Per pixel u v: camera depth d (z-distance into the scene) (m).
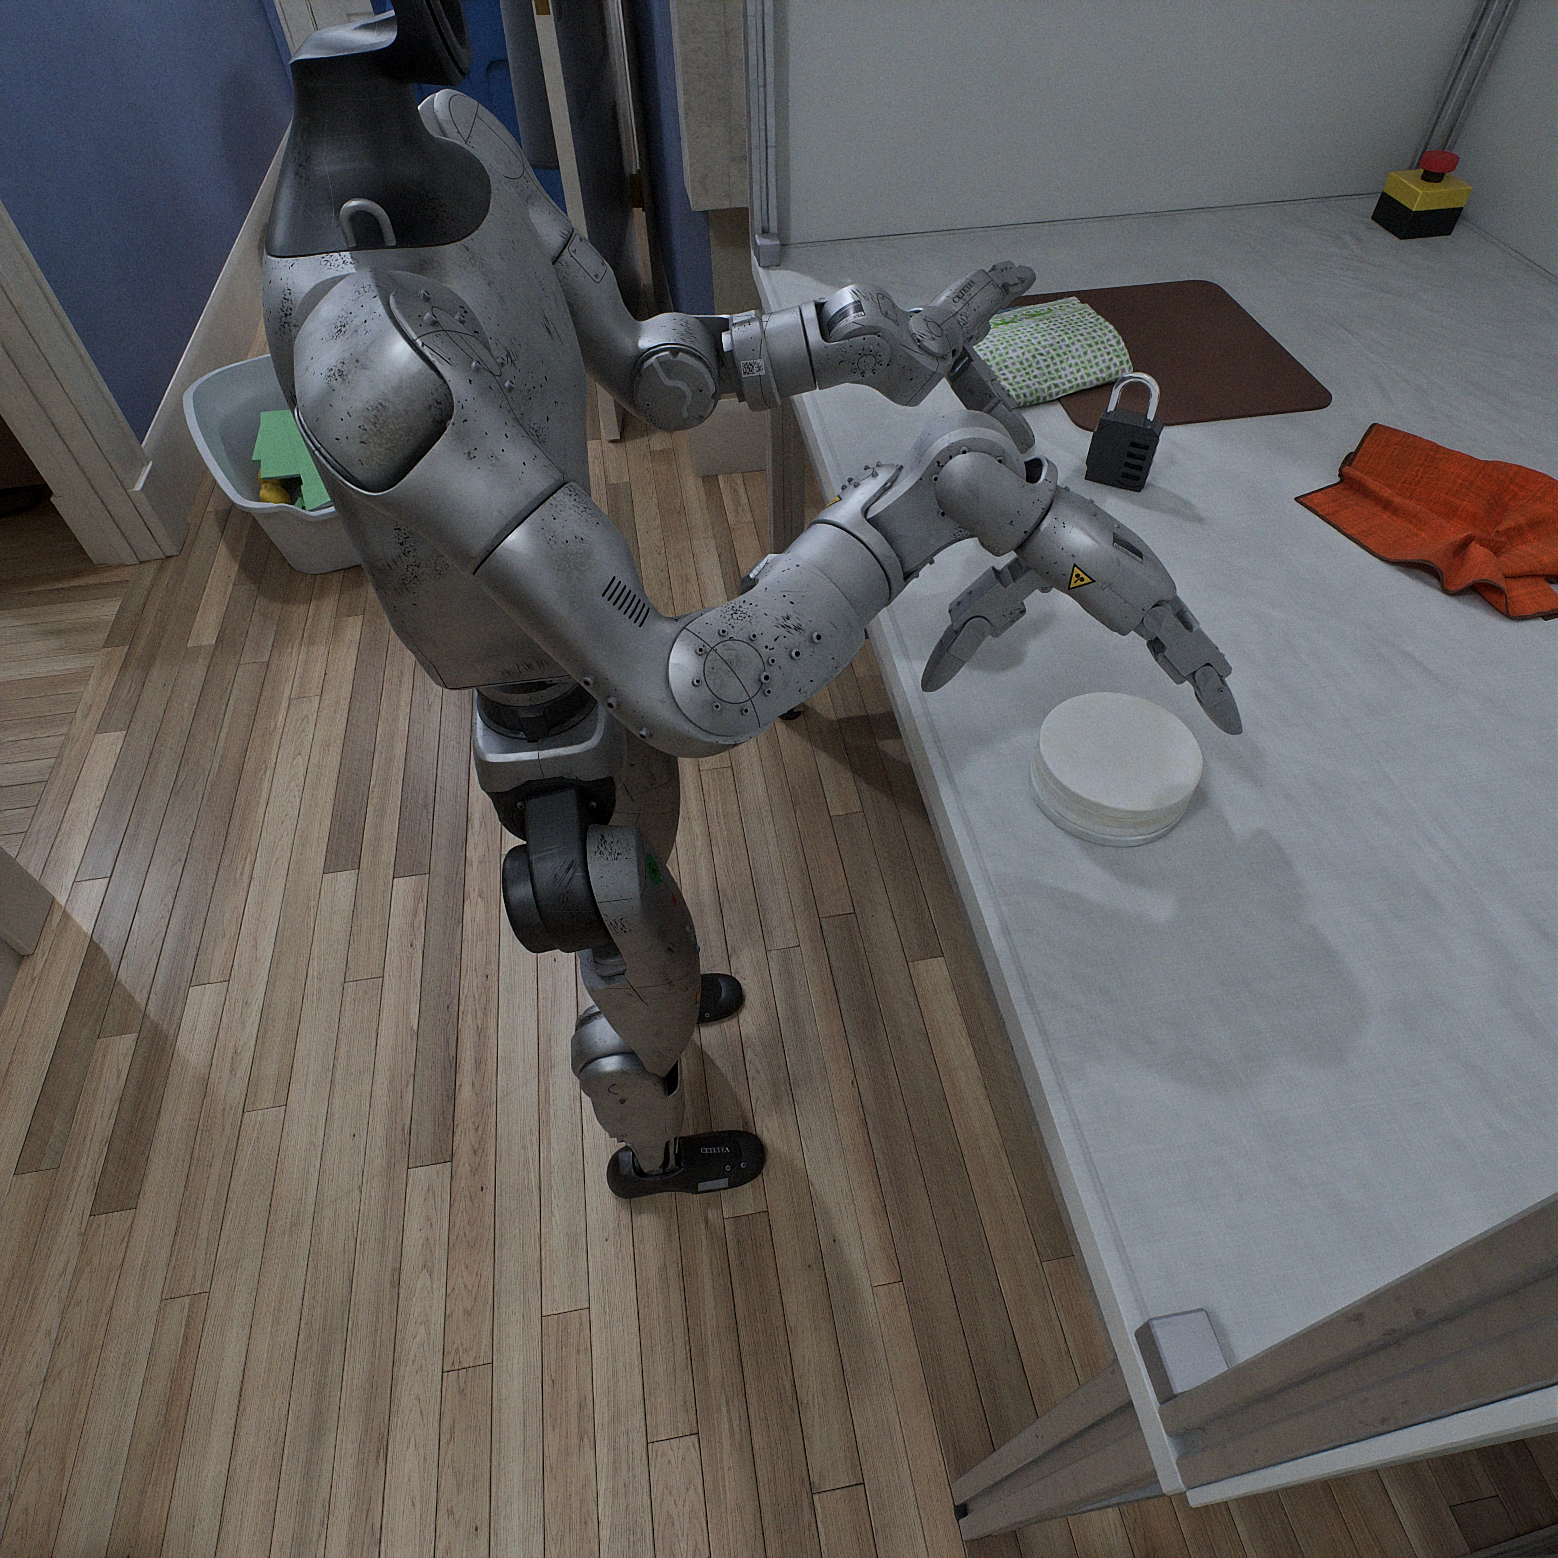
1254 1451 0.344
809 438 0.981
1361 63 1.175
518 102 2.332
